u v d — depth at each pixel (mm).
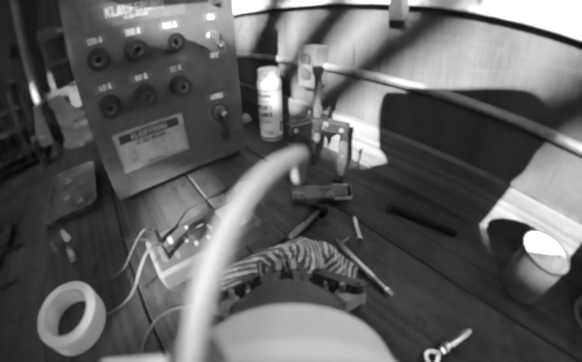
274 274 202
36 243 1375
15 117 2099
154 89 392
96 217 436
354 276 331
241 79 931
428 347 237
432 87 399
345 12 485
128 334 249
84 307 268
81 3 267
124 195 458
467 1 281
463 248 361
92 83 338
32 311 917
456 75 367
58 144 2612
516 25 253
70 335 204
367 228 418
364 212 452
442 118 419
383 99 507
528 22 225
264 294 122
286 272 252
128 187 459
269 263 271
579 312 198
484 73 326
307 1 521
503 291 279
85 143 755
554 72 234
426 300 293
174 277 310
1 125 2012
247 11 705
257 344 62
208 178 556
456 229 399
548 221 286
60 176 530
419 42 394
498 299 270
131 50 336
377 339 82
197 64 458
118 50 346
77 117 733
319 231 417
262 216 451
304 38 608
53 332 211
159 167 493
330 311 87
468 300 280
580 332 180
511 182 347
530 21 222
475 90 350
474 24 305
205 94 499
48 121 682
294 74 693
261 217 448
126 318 268
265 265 271
